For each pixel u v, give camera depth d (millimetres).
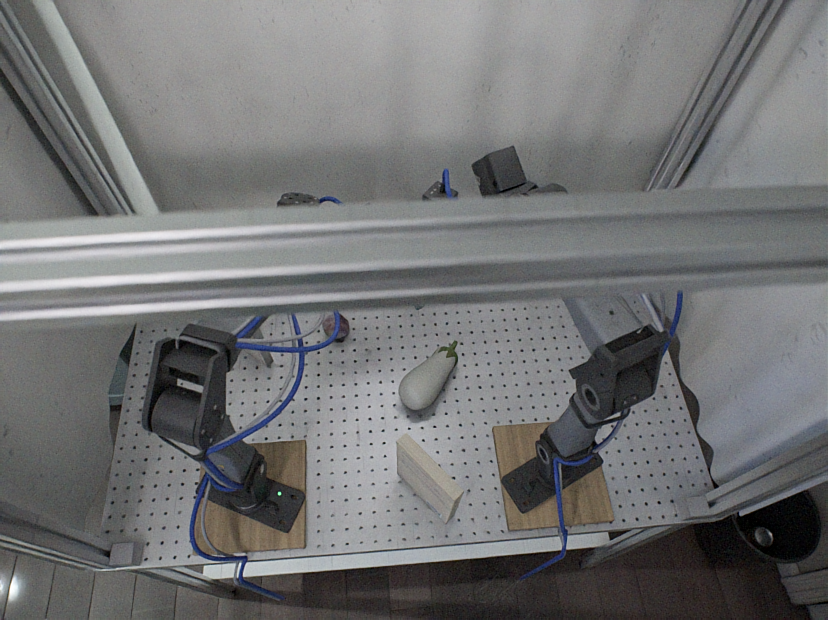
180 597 1679
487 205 283
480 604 1688
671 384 1174
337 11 839
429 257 266
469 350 1204
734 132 986
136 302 279
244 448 845
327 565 1524
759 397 939
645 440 1112
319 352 1198
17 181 840
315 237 280
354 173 1132
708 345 1077
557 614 1678
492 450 1096
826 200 291
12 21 763
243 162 1074
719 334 1039
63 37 831
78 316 279
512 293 294
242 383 1154
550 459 937
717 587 1723
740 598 1707
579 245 272
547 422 1111
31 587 1679
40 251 271
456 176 1139
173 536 1003
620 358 657
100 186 1009
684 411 1144
